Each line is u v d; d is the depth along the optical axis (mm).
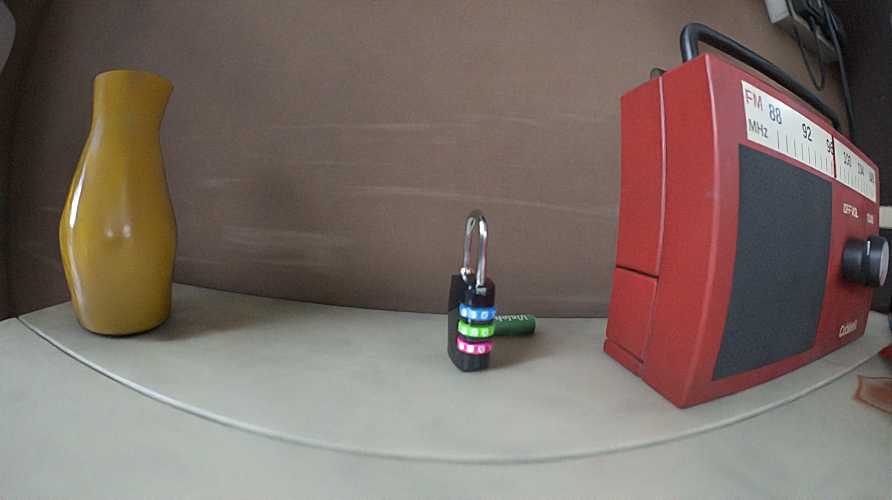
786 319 107
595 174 242
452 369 152
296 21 232
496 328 195
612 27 234
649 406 113
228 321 176
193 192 240
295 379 126
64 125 231
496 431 103
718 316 102
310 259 244
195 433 76
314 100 237
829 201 107
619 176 242
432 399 124
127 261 118
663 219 133
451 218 243
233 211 241
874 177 114
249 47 233
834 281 112
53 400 54
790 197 103
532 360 165
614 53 236
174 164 238
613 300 169
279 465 74
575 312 248
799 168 103
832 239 109
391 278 245
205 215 241
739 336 104
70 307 128
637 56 236
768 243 102
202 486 57
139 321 126
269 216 242
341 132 239
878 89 160
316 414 104
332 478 74
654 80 133
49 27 216
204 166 239
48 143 231
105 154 110
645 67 237
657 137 135
